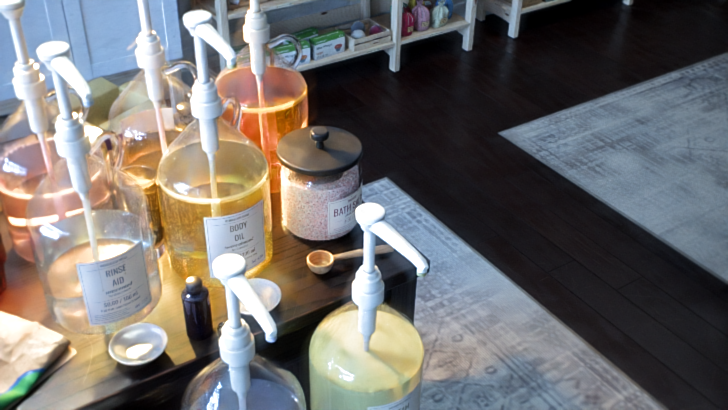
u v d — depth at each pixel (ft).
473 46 13.540
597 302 8.512
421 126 11.387
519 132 11.269
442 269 8.877
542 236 9.406
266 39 4.488
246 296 2.997
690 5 15.153
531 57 13.239
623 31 14.141
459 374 7.649
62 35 9.534
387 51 12.745
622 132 11.319
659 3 15.206
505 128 11.382
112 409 3.765
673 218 9.708
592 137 11.196
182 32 11.541
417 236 9.340
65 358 3.778
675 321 8.302
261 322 2.911
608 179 10.362
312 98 11.990
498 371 7.688
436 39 13.739
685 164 10.678
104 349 3.838
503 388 7.521
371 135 11.172
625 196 10.062
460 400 7.396
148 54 4.172
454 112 11.725
